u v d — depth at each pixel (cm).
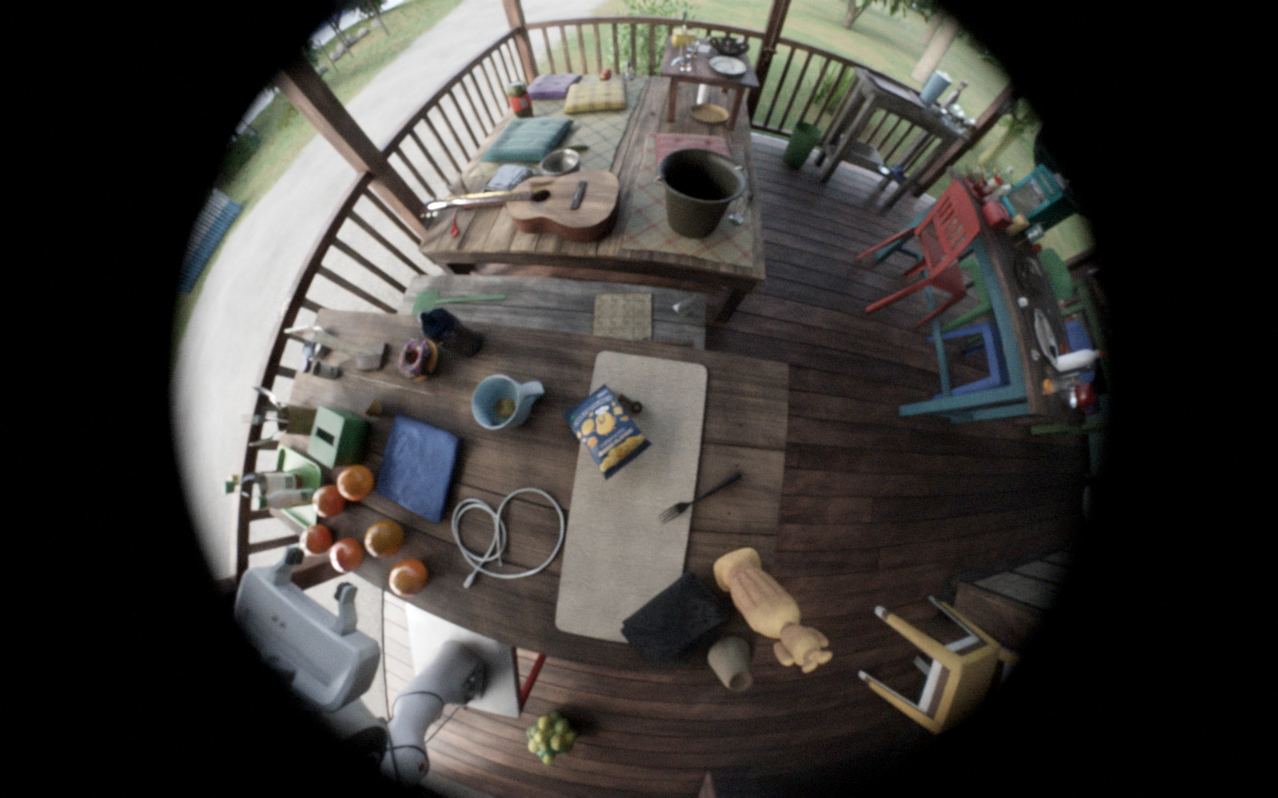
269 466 111.4
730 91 134.8
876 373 130.4
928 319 126.1
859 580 103.3
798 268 145.9
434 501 45.4
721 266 96.6
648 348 54.8
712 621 39.0
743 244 99.1
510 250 99.3
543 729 75.6
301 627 11.6
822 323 137.3
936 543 105.1
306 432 44.9
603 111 123.6
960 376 130.3
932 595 97.1
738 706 87.9
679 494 47.6
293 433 41.7
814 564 106.8
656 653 37.6
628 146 116.4
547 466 49.1
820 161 168.7
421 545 44.2
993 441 118.6
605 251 98.0
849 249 151.4
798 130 143.5
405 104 219.1
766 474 48.8
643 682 92.9
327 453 40.7
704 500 47.7
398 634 93.0
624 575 43.9
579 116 123.5
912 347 134.7
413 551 43.8
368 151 63.1
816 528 111.2
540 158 107.9
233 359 132.1
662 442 50.0
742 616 41.9
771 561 44.6
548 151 109.0
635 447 46.6
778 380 53.3
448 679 41.5
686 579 41.9
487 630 40.4
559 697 89.5
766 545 45.4
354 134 55.2
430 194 103.2
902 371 130.8
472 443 49.9
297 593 14.5
